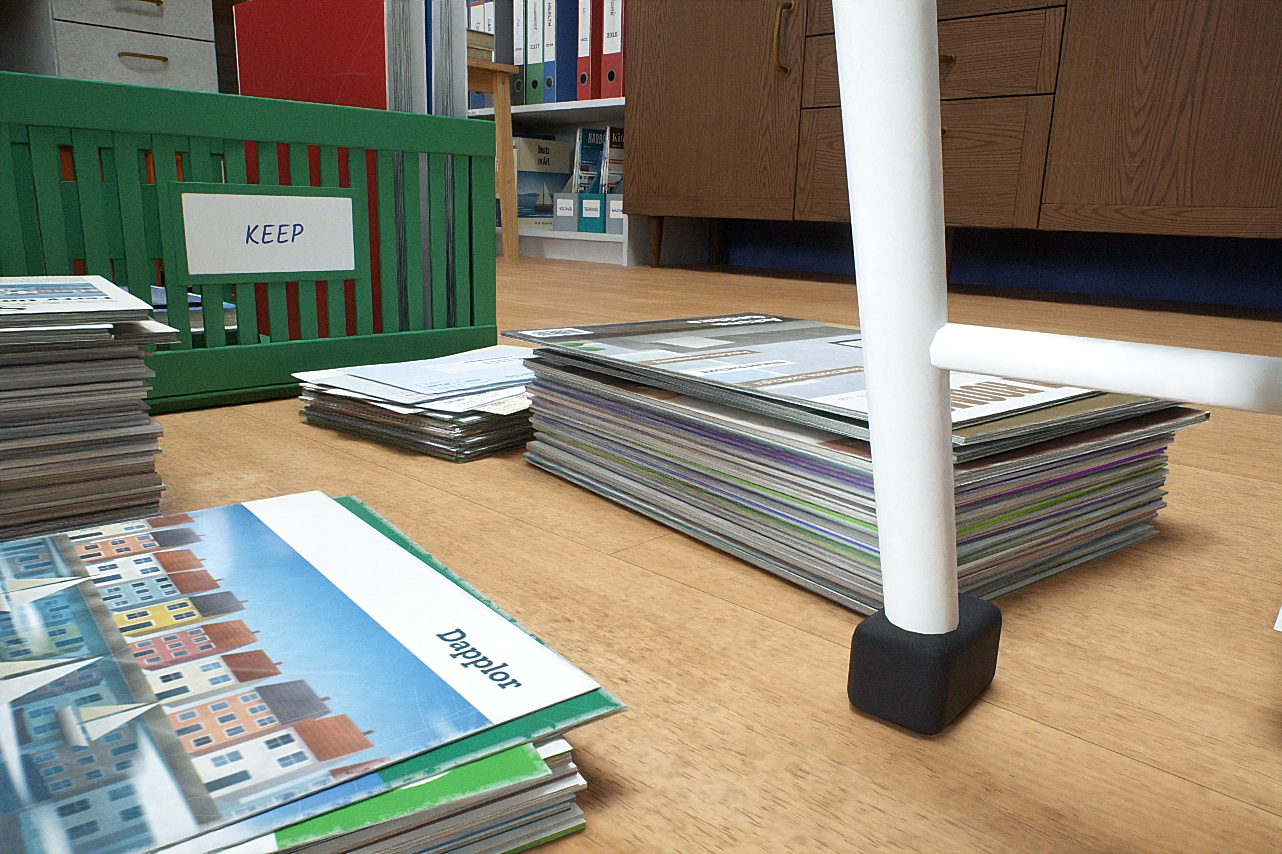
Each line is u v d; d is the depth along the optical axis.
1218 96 1.422
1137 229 1.528
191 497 0.477
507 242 2.536
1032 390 0.393
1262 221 1.408
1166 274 1.843
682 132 2.156
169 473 0.516
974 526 0.358
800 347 0.497
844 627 0.349
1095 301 1.767
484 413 0.568
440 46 0.780
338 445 0.585
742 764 0.261
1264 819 0.244
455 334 0.804
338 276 0.720
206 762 0.209
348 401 0.607
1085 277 1.949
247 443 0.583
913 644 0.273
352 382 0.615
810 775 0.257
